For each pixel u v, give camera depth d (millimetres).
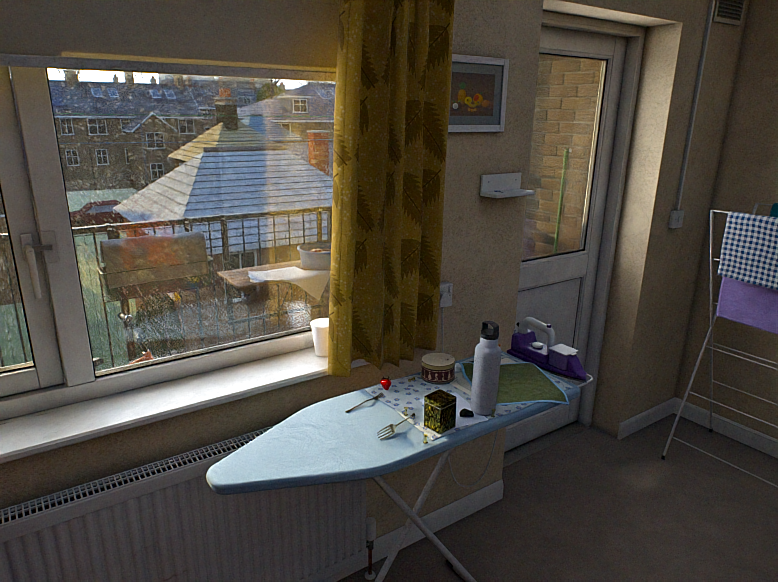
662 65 2595
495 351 1548
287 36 1583
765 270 2418
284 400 1824
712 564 2261
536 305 2831
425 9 1589
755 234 2426
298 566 1909
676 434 3182
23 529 1372
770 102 2745
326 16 1631
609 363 3094
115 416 1535
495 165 2080
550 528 2445
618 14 2310
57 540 1427
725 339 3104
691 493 2685
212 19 1462
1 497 1420
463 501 2476
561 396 1724
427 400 1510
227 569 1747
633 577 2192
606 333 3078
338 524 1964
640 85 2695
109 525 1498
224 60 1505
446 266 2072
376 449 1439
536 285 2769
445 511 2420
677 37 2520
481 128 1967
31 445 1398
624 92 2722
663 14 2403
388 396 1705
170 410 1573
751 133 2834
